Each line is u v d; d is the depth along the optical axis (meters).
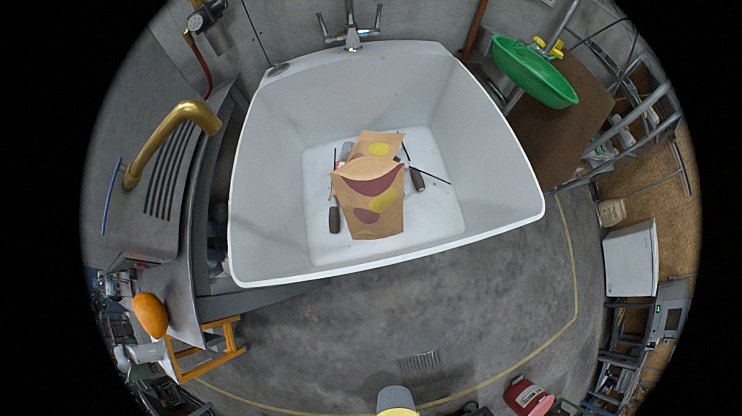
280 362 0.840
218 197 0.833
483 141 0.367
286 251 0.382
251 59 0.261
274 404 0.712
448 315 0.981
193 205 0.202
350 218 0.430
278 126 0.414
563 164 0.423
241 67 0.266
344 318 0.958
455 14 0.259
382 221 0.424
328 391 0.811
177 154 0.140
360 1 0.210
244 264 0.230
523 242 1.103
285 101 0.374
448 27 0.311
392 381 0.859
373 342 0.928
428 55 0.338
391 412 0.599
